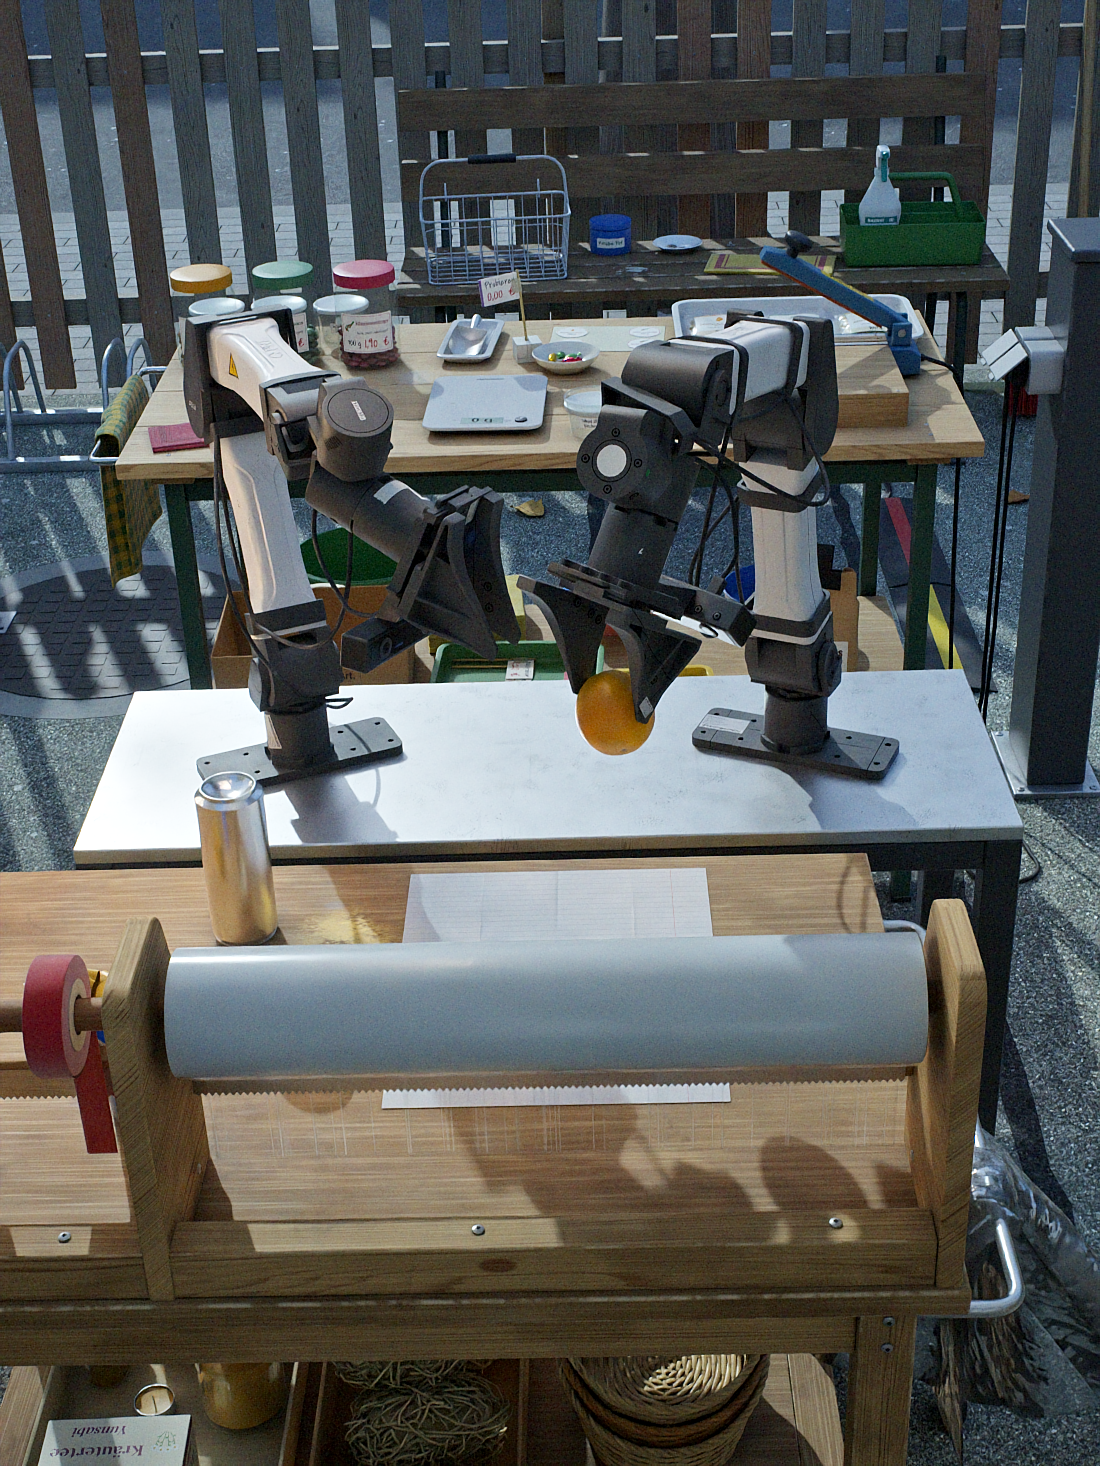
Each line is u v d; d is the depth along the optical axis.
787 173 4.866
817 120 4.964
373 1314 1.365
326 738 2.014
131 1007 1.260
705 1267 1.352
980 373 5.347
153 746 2.072
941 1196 1.324
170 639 4.090
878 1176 1.454
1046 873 3.242
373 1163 1.483
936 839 1.893
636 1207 1.434
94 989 1.645
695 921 1.743
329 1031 1.299
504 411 2.884
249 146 5.005
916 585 2.918
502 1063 1.313
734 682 2.156
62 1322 1.371
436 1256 1.349
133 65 4.913
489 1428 1.780
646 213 5.078
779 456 1.809
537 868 1.826
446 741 2.062
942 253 4.657
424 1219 1.372
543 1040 1.299
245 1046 1.303
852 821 1.902
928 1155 1.373
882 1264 1.349
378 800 1.963
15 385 5.163
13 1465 1.879
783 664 1.932
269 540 1.922
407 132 4.986
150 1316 1.368
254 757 2.025
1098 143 4.986
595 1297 1.359
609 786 1.973
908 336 2.983
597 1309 1.361
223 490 1.895
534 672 3.249
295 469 1.684
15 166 5.033
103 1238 1.365
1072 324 3.068
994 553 3.384
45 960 1.333
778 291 4.596
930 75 4.803
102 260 5.146
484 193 4.888
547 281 4.665
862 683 2.145
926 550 2.892
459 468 2.799
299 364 1.759
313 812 1.947
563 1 4.836
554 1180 1.461
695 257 4.800
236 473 1.911
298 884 1.815
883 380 2.853
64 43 4.889
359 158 5.017
